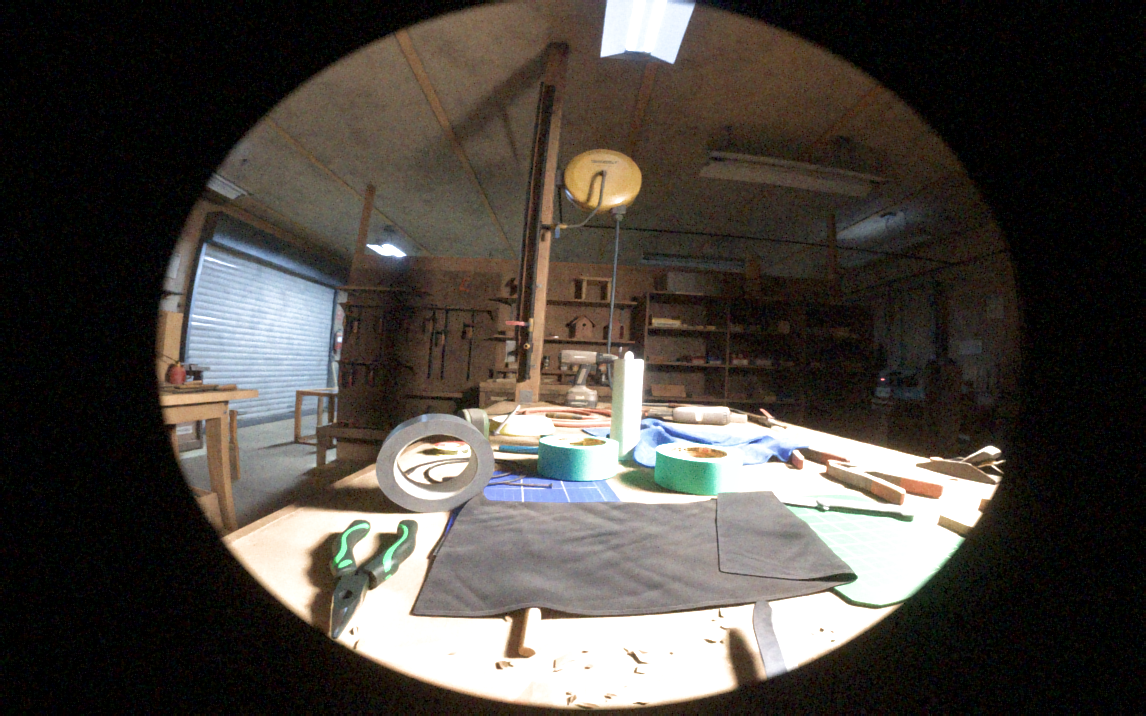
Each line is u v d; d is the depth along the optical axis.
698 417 1.039
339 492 0.381
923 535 0.294
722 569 0.261
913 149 2.100
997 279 2.924
